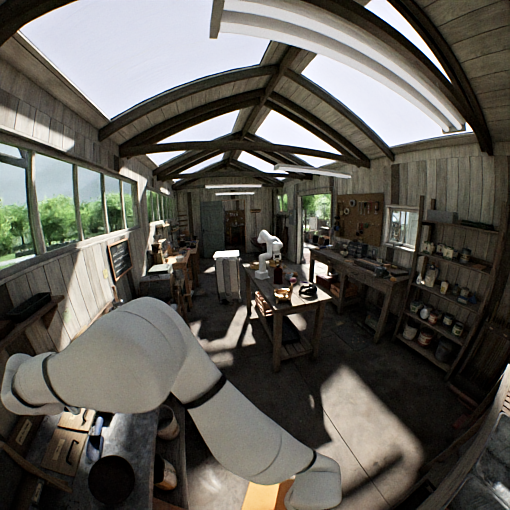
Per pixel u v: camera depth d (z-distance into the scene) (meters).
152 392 0.102
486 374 0.858
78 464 0.245
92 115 0.849
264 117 2.460
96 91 0.694
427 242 1.516
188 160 3.274
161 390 0.107
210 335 2.392
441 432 0.723
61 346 0.656
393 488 0.498
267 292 1.791
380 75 0.376
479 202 1.043
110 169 1.381
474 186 1.058
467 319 1.235
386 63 0.303
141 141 1.576
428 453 0.622
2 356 0.267
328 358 1.896
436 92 0.352
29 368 0.104
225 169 5.965
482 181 0.961
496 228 0.895
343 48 0.309
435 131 1.197
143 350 0.106
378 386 1.397
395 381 1.396
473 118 0.548
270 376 1.714
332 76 1.268
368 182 2.543
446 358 1.271
